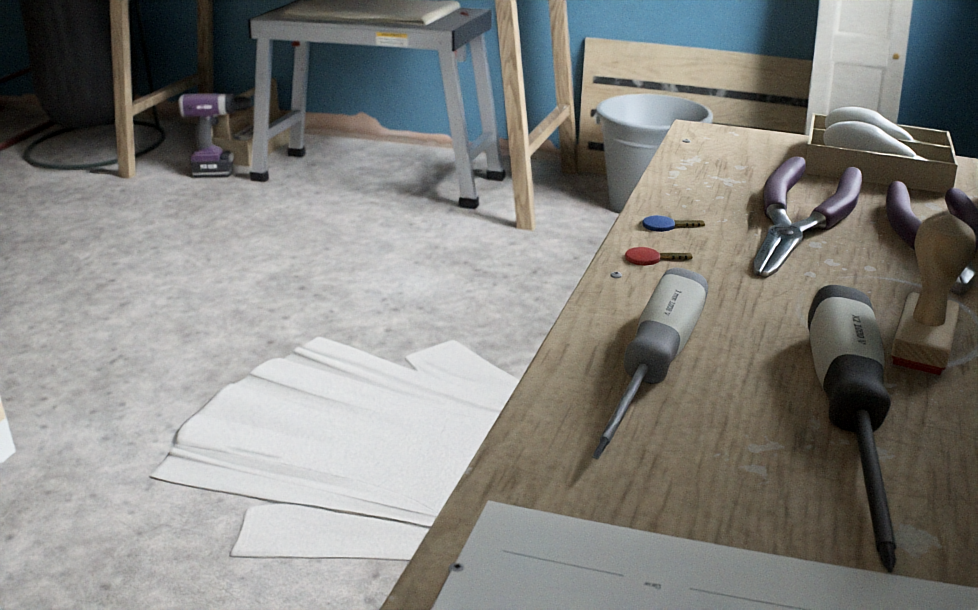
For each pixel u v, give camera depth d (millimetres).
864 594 362
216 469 1732
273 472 1731
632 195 723
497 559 384
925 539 390
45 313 2255
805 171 767
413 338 2157
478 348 2119
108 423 1862
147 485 1696
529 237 2625
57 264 2492
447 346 2117
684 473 433
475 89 3132
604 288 591
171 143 3336
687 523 404
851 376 455
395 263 2487
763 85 2806
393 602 364
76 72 3047
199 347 2120
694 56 2845
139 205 2841
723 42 2812
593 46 2932
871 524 399
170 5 3357
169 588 1472
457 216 2750
